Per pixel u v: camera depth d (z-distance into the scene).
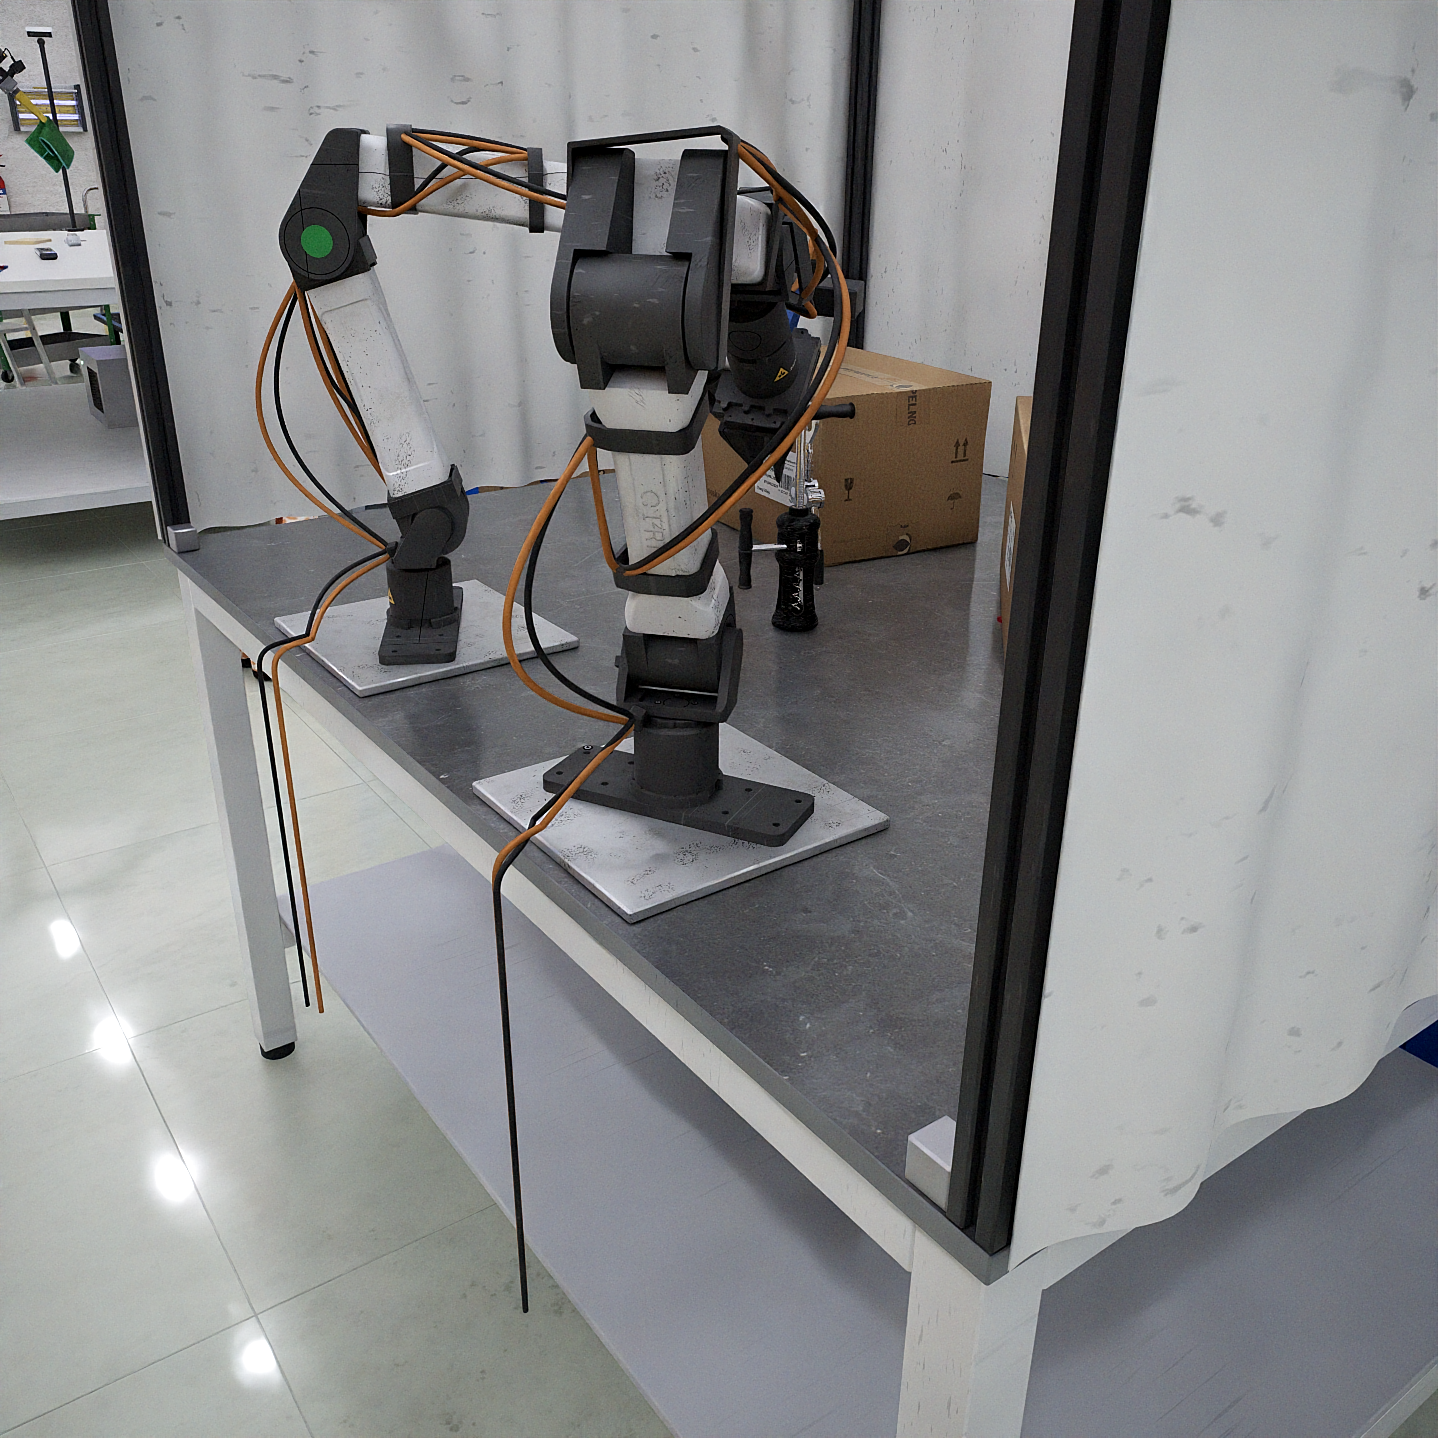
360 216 1.189
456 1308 1.499
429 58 1.616
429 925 1.790
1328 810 0.617
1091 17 0.411
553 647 1.281
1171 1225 1.313
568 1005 1.630
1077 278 0.444
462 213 1.147
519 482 1.876
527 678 0.849
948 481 1.585
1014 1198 0.607
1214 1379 1.151
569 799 0.984
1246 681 0.512
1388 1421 1.149
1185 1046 0.581
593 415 0.824
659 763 0.943
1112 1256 1.276
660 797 0.949
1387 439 0.542
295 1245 1.581
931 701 1.187
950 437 1.562
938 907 0.872
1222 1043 0.601
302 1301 1.506
